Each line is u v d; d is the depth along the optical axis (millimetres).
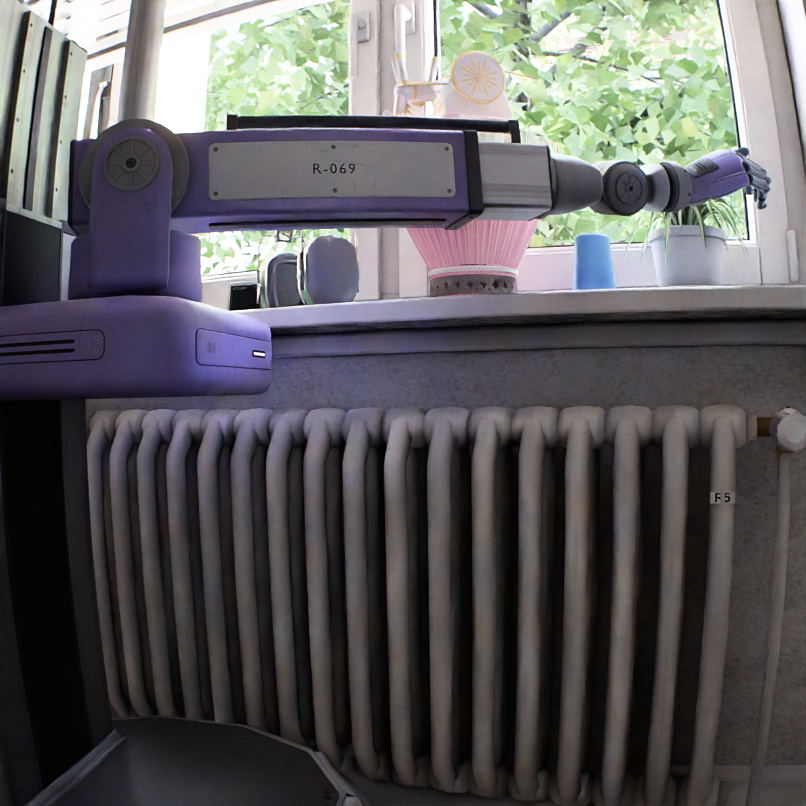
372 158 794
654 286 1260
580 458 955
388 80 1438
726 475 888
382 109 1444
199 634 1210
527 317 998
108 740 908
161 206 700
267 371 915
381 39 1442
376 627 1105
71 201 716
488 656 998
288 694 1105
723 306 889
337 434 1105
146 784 823
